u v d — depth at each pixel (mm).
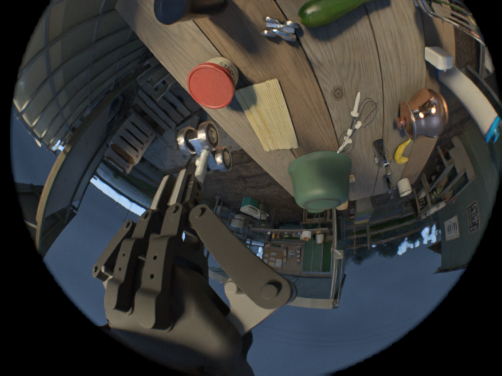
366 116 335
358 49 223
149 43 272
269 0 194
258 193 3015
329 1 145
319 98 332
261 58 287
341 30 207
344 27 200
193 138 139
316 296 2022
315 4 155
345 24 195
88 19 129
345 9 149
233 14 222
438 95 151
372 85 269
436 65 125
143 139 1594
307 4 162
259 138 465
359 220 2258
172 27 244
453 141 859
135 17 210
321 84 304
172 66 323
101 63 403
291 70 296
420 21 108
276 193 2862
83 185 1253
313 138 436
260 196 3142
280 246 4252
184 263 51
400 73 220
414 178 513
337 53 244
